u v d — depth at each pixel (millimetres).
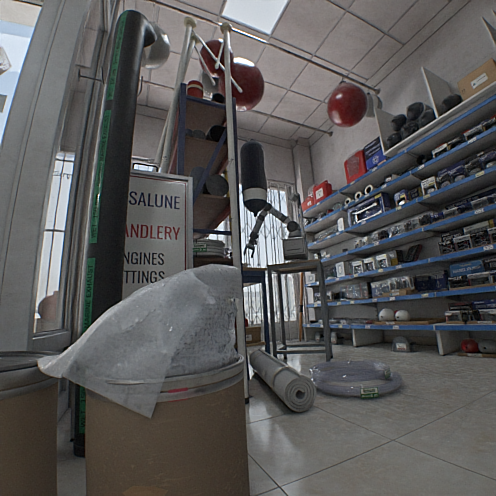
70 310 1401
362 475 687
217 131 1946
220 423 526
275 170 4505
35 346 864
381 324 2671
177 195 1431
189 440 480
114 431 467
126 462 450
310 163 4680
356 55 3066
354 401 1276
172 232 1363
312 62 2930
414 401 1194
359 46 2948
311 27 2713
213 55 2025
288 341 3908
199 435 491
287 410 1227
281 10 2521
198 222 2148
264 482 692
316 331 3890
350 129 3852
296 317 4071
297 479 697
